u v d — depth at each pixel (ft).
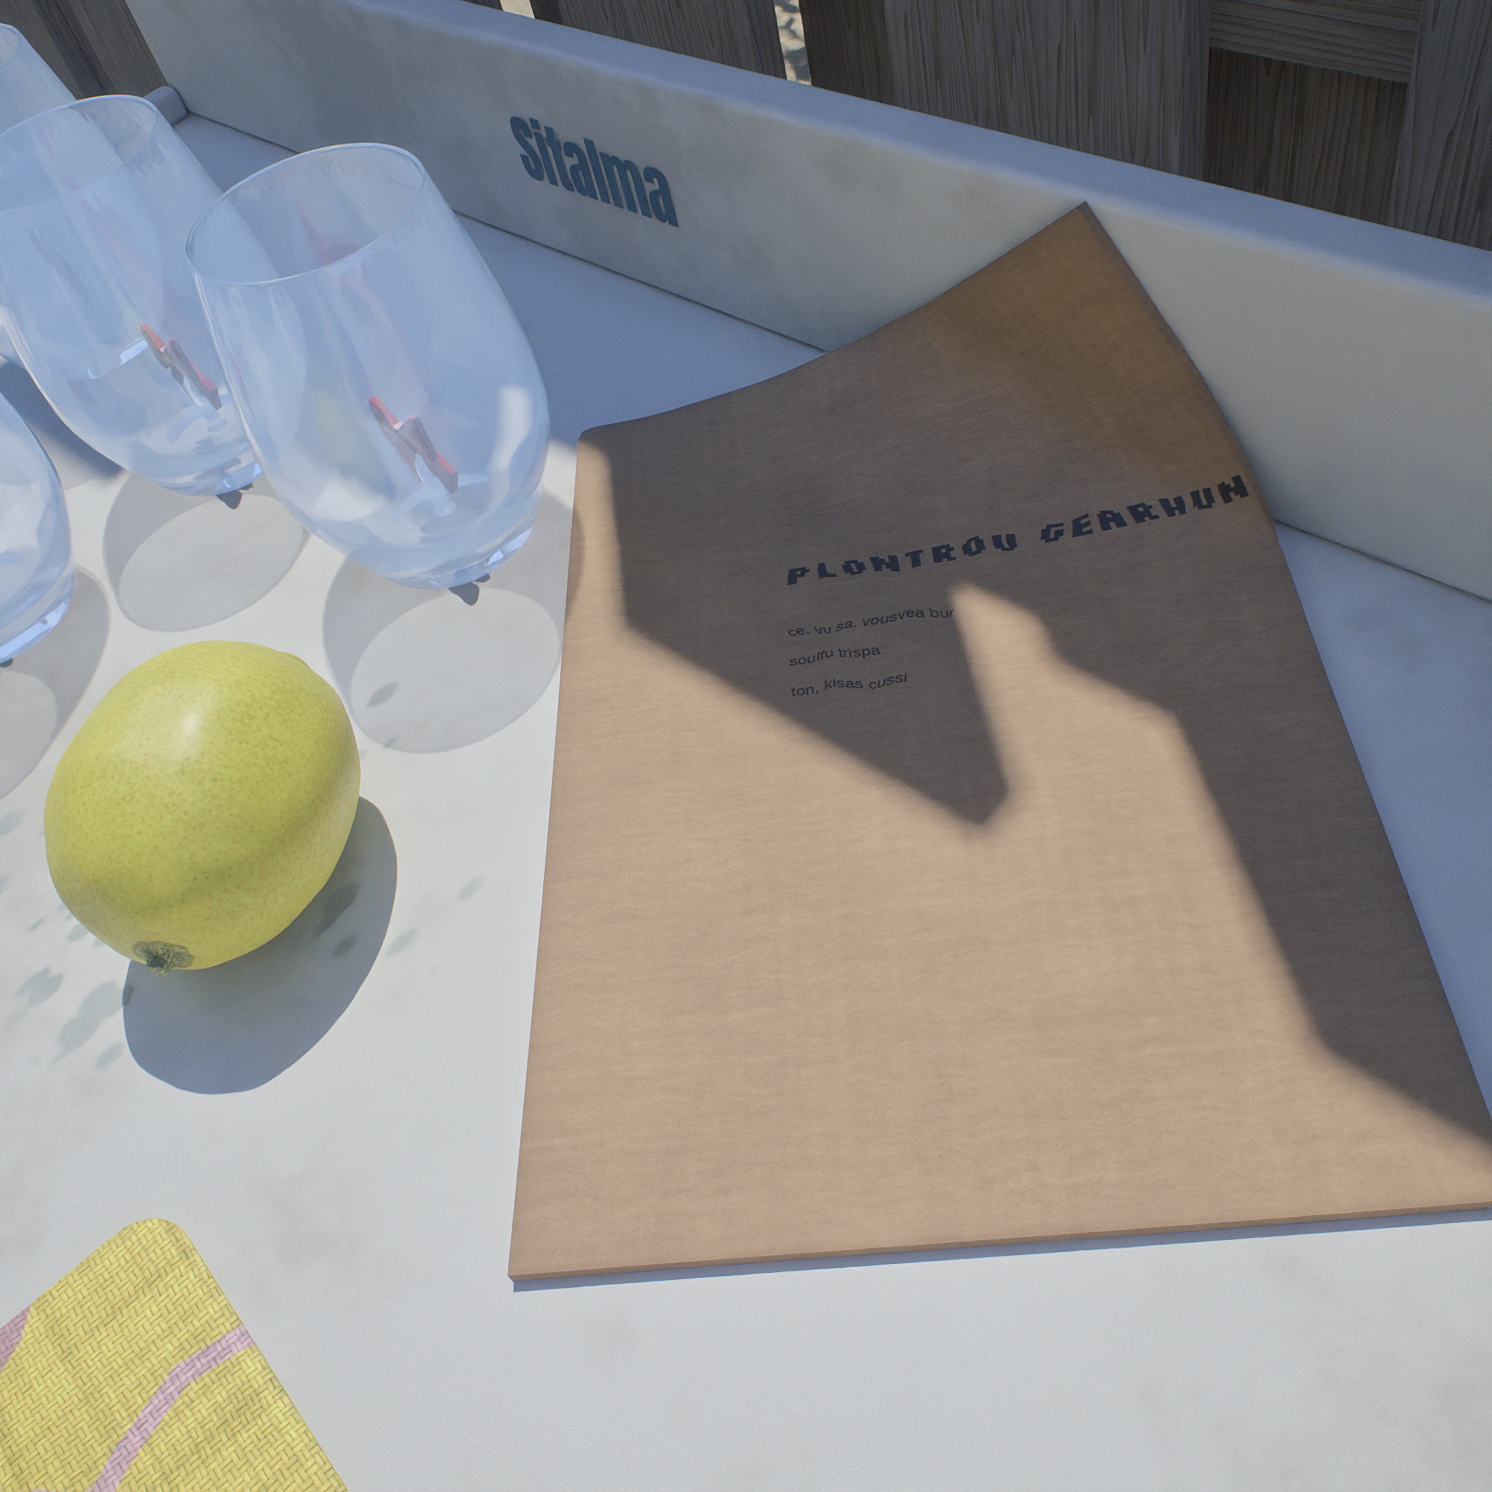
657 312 1.809
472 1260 1.067
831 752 1.286
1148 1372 0.927
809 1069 1.095
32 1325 1.098
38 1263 1.138
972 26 1.870
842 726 1.303
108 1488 1.008
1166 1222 0.971
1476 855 1.111
